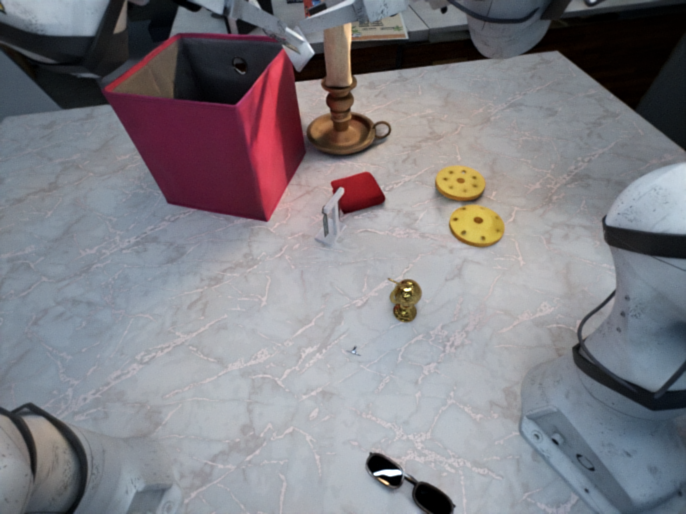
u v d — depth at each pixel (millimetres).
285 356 605
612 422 409
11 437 244
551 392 474
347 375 581
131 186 902
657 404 338
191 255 752
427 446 512
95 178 928
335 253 739
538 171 871
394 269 708
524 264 702
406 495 477
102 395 577
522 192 828
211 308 670
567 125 985
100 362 613
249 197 748
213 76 852
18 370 610
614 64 1568
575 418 444
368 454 509
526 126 991
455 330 621
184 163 724
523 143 943
